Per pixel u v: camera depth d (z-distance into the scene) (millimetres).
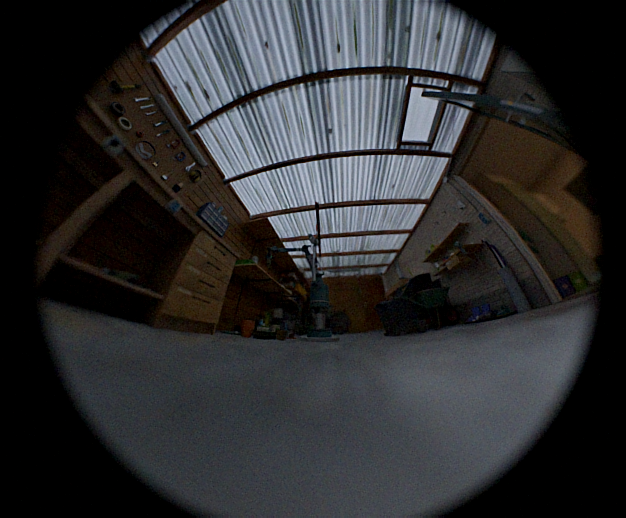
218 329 1539
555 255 627
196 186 1298
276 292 2874
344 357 556
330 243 3538
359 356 555
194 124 1006
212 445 61
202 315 883
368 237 3302
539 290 511
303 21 424
